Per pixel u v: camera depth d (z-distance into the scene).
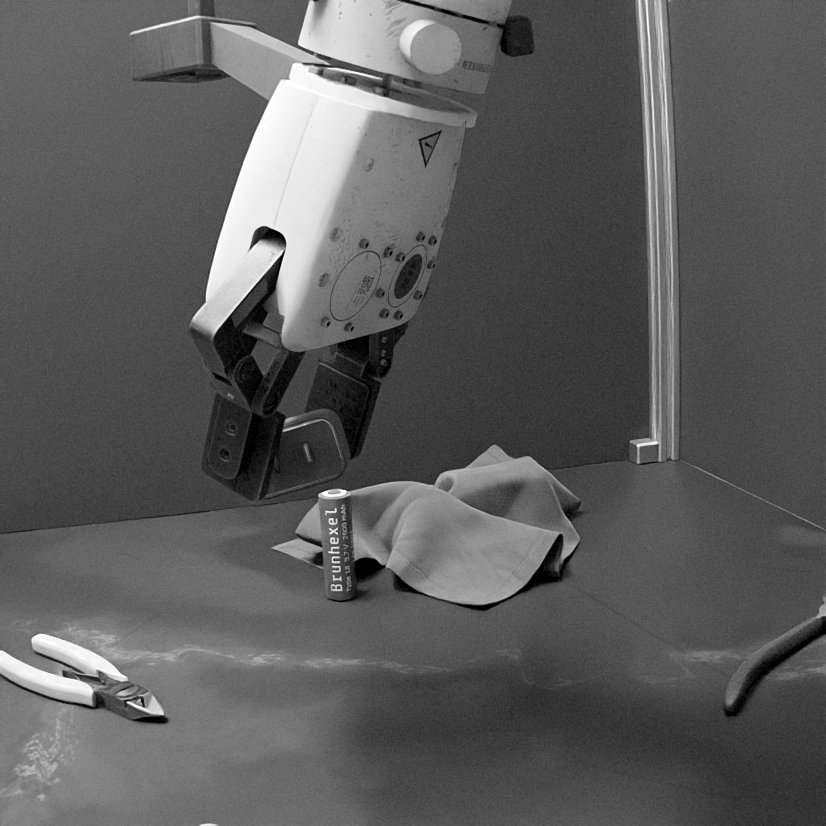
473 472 0.704
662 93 0.834
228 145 0.770
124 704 0.492
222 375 0.401
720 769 0.421
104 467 0.794
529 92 0.822
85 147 0.743
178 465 0.809
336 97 0.380
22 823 0.399
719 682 0.500
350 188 0.382
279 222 0.388
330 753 0.458
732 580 0.628
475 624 0.591
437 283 0.834
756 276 0.754
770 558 0.658
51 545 0.753
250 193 0.393
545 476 0.705
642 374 0.896
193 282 0.784
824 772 0.408
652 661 0.529
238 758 0.455
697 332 0.848
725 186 0.778
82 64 0.729
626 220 0.865
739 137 0.748
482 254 0.839
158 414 0.797
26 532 0.784
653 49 0.820
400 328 0.495
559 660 0.539
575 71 0.828
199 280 0.785
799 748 0.430
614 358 0.886
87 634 0.593
